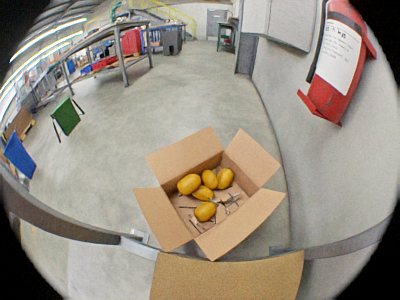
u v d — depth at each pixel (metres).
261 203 0.368
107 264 0.284
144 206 0.332
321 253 0.131
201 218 0.444
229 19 1.435
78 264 0.205
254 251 0.384
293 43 0.363
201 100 1.082
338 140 0.263
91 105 1.116
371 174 0.090
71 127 0.823
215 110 0.990
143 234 0.426
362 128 0.143
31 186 0.355
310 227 0.300
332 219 0.204
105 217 0.447
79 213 0.418
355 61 0.077
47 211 0.068
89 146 0.728
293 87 0.585
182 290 0.166
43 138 0.768
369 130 0.111
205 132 0.557
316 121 0.401
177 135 0.809
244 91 1.248
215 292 0.162
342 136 0.242
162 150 0.484
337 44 0.099
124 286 0.224
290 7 0.215
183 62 1.951
